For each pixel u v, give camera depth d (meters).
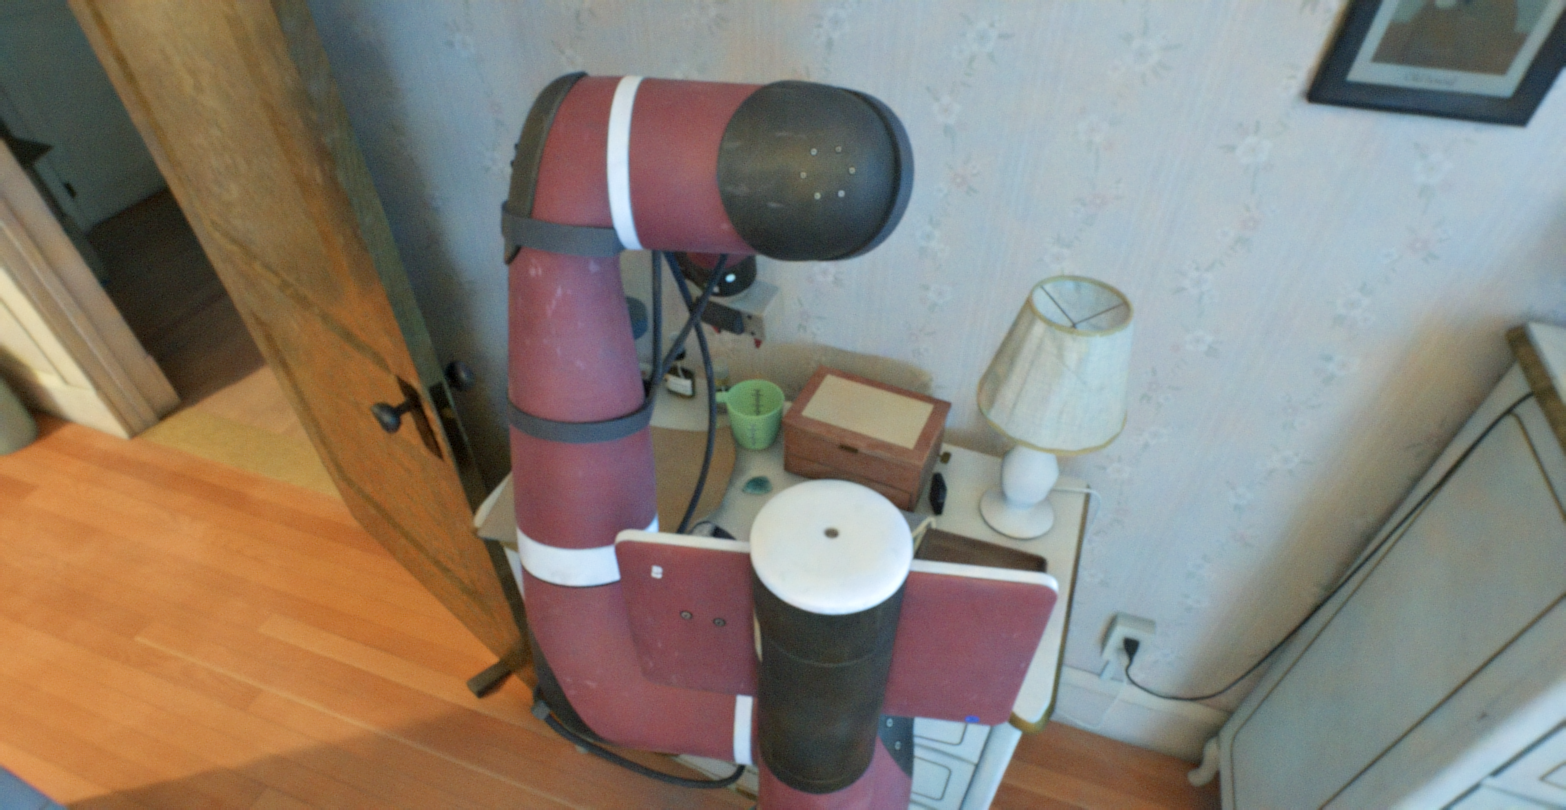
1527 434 0.906
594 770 1.703
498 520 1.180
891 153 0.479
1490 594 0.904
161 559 2.109
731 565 0.463
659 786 1.679
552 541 0.576
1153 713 1.647
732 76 1.081
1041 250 1.096
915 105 1.025
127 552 2.126
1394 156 0.888
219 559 2.109
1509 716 0.827
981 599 0.452
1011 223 1.085
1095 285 0.983
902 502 1.178
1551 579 0.818
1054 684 1.000
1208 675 1.546
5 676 1.865
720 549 0.463
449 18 1.165
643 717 0.617
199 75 1.079
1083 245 1.072
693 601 0.489
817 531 0.405
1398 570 1.100
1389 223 0.933
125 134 3.397
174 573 2.076
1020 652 0.483
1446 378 1.027
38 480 2.315
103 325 2.283
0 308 2.208
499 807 1.648
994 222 1.092
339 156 0.921
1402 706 1.017
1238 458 1.207
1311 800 1.184
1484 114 0.820
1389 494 1.163
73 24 3.132
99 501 2.256
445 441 1.225
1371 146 0.889
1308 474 1.185
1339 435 1.128
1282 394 1.116
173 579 2.063
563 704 0.632
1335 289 1.001
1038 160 1.019
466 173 1.344
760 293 1.018
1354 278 0.985
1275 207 0.963
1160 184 0.989
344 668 1.878
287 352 1.641
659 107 0.465
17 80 2.997
